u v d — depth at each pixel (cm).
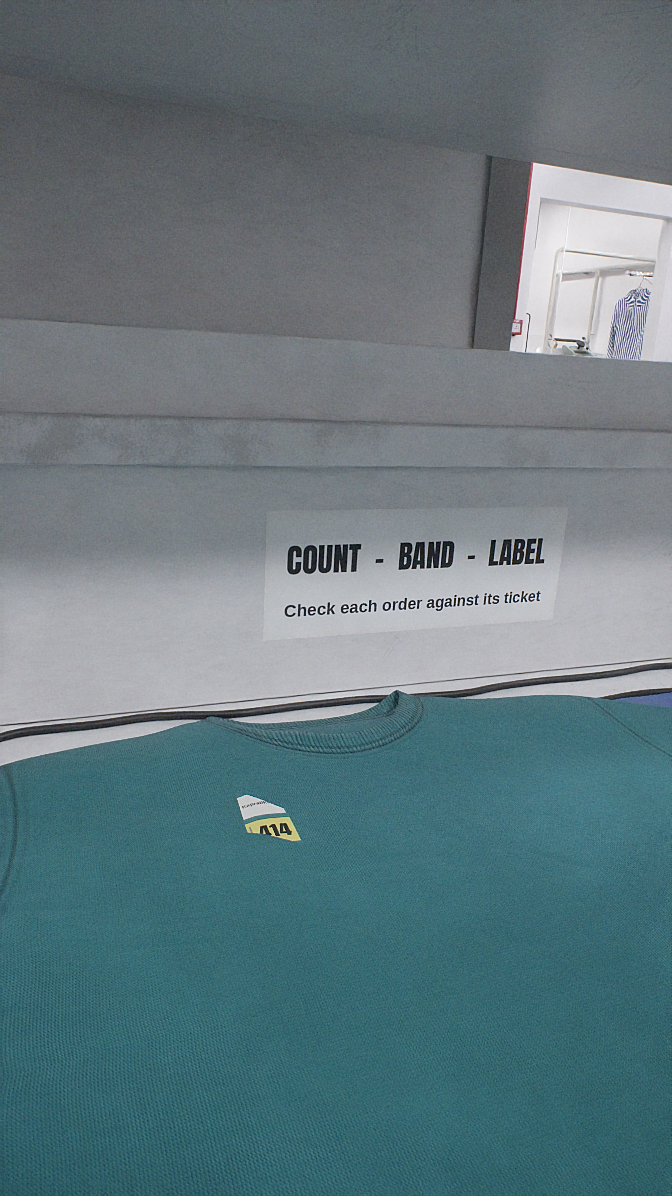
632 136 49.3
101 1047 28.1
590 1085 27.8
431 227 61.9
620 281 826.7
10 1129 25.0
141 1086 26.7
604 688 66.9
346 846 40.4
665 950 34.5
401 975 32.2
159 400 51.4
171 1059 27.8
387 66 39.9
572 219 894.9
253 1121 25.8
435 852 40.4
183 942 33.3
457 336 65.4
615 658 72.2
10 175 51.2
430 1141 25.4
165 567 54.9
